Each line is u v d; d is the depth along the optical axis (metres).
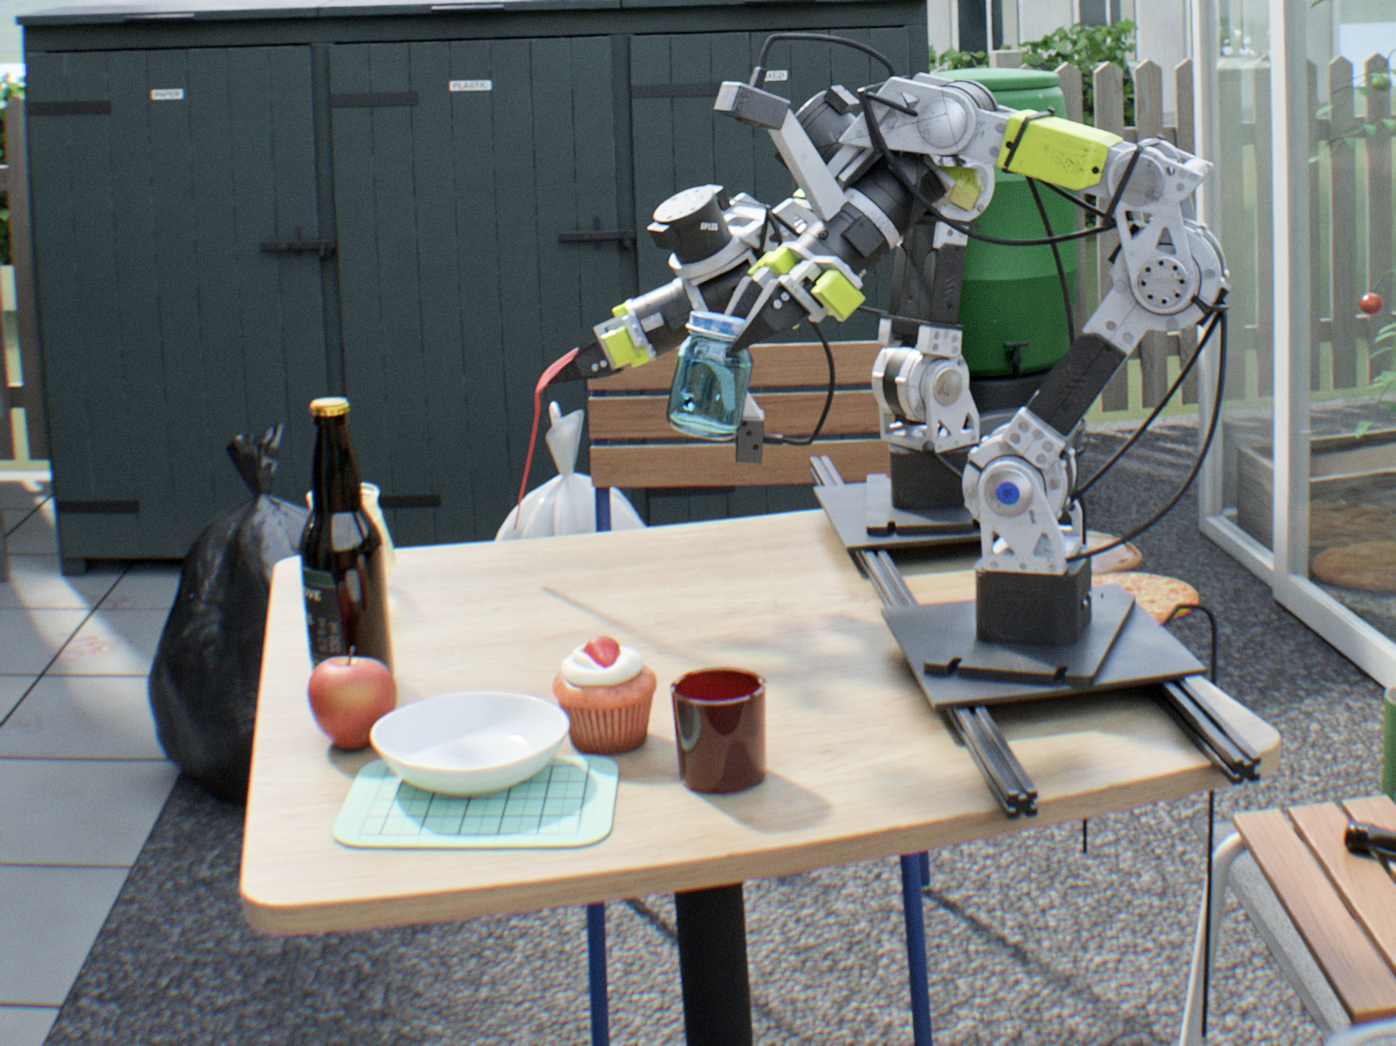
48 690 2.831
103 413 3.505
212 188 3.555
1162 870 2.217
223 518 2.493
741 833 0.974
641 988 1.938
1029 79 4.328
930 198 1.257
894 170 1.238
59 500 3.483
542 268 3.685
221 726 2.346
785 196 3.781
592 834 0.965
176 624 2.425
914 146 1.220
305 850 0.932
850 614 1.374
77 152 3.501
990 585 1.206
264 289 3.574
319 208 3.618
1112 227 1.206
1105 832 2.348
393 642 1.302
